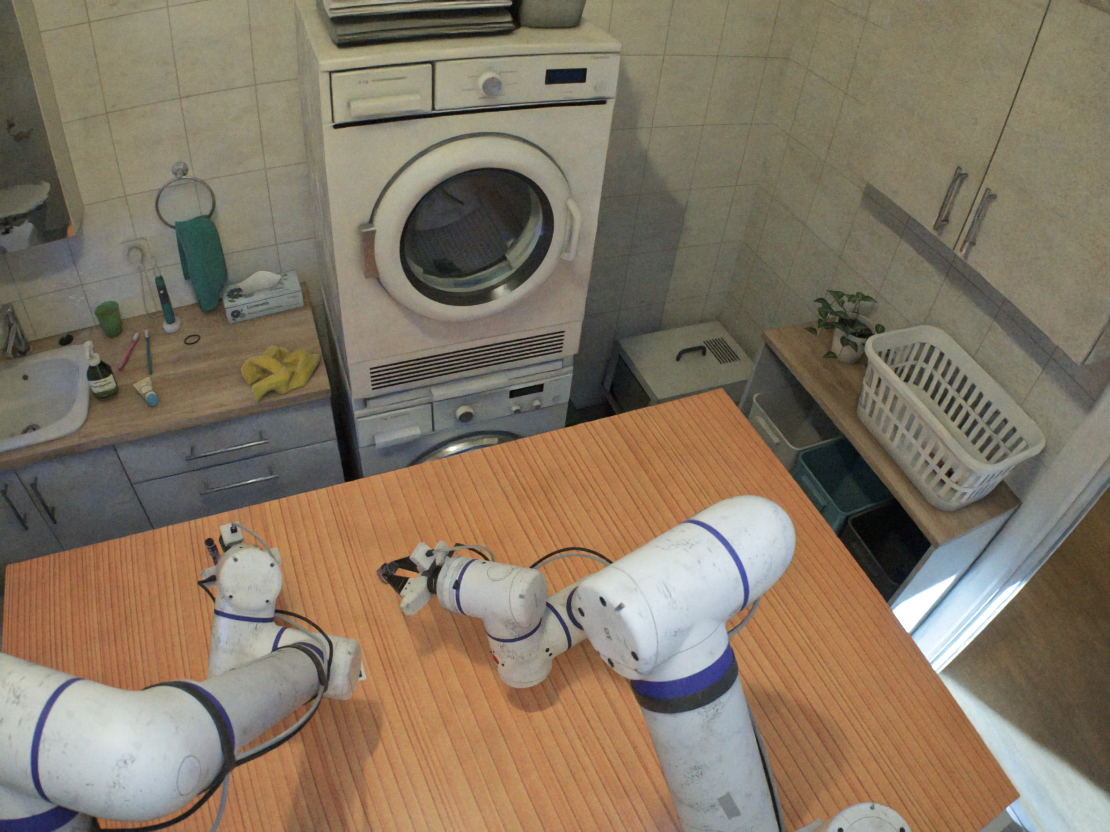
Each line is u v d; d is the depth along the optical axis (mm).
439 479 1727
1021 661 2372
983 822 1200
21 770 482
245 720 711
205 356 1911
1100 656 2387
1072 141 1197
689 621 722
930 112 1527
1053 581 2649
